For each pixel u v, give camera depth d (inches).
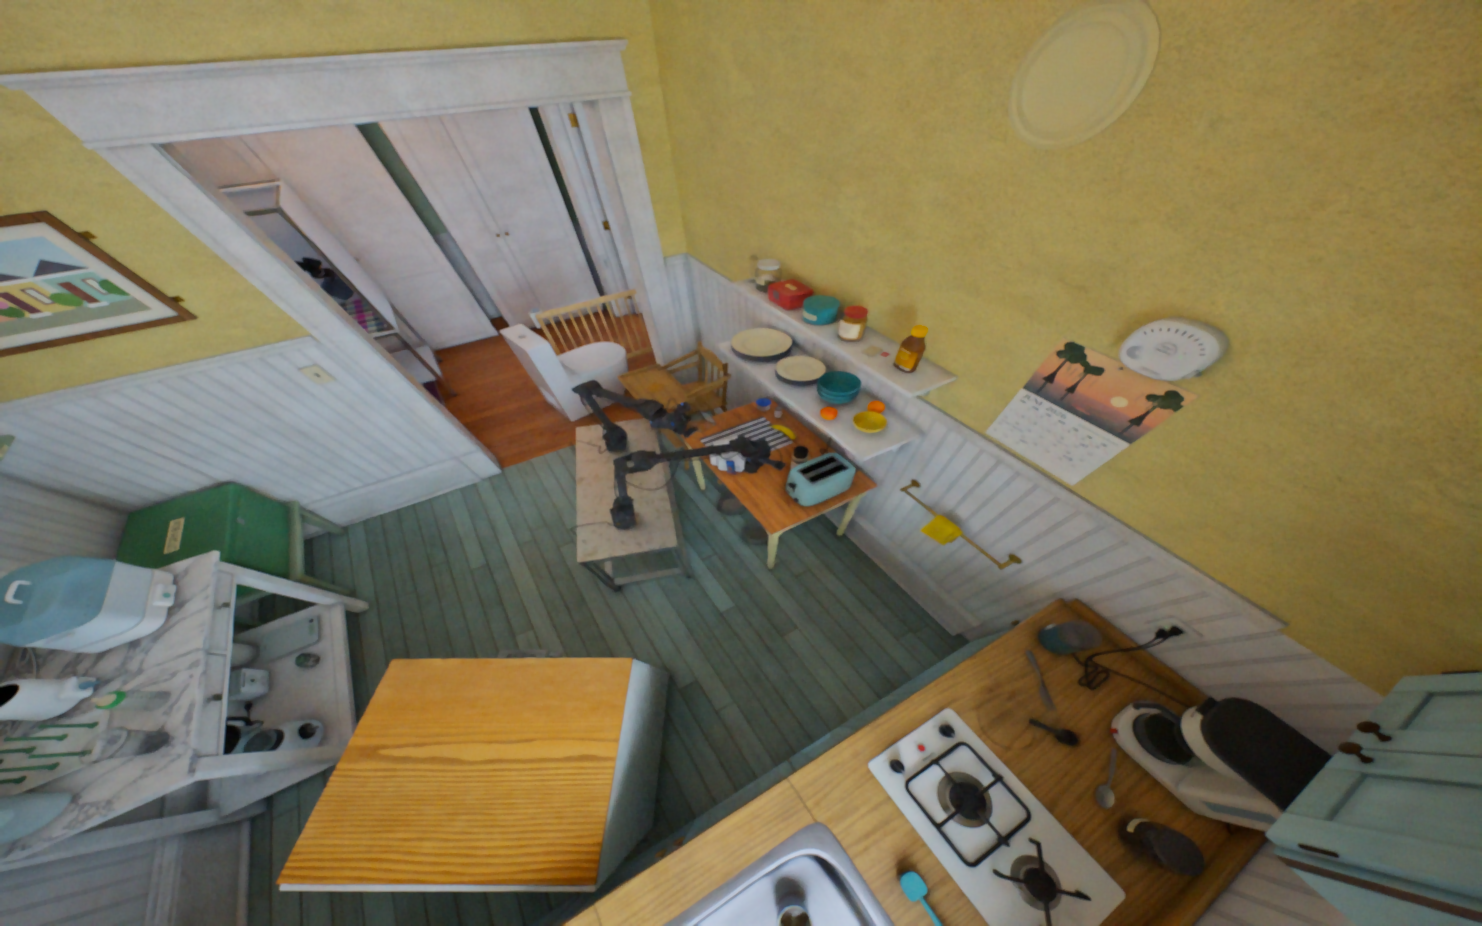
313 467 91.56
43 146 46.90
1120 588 49.28
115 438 71.05
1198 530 39.02
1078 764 45.37
